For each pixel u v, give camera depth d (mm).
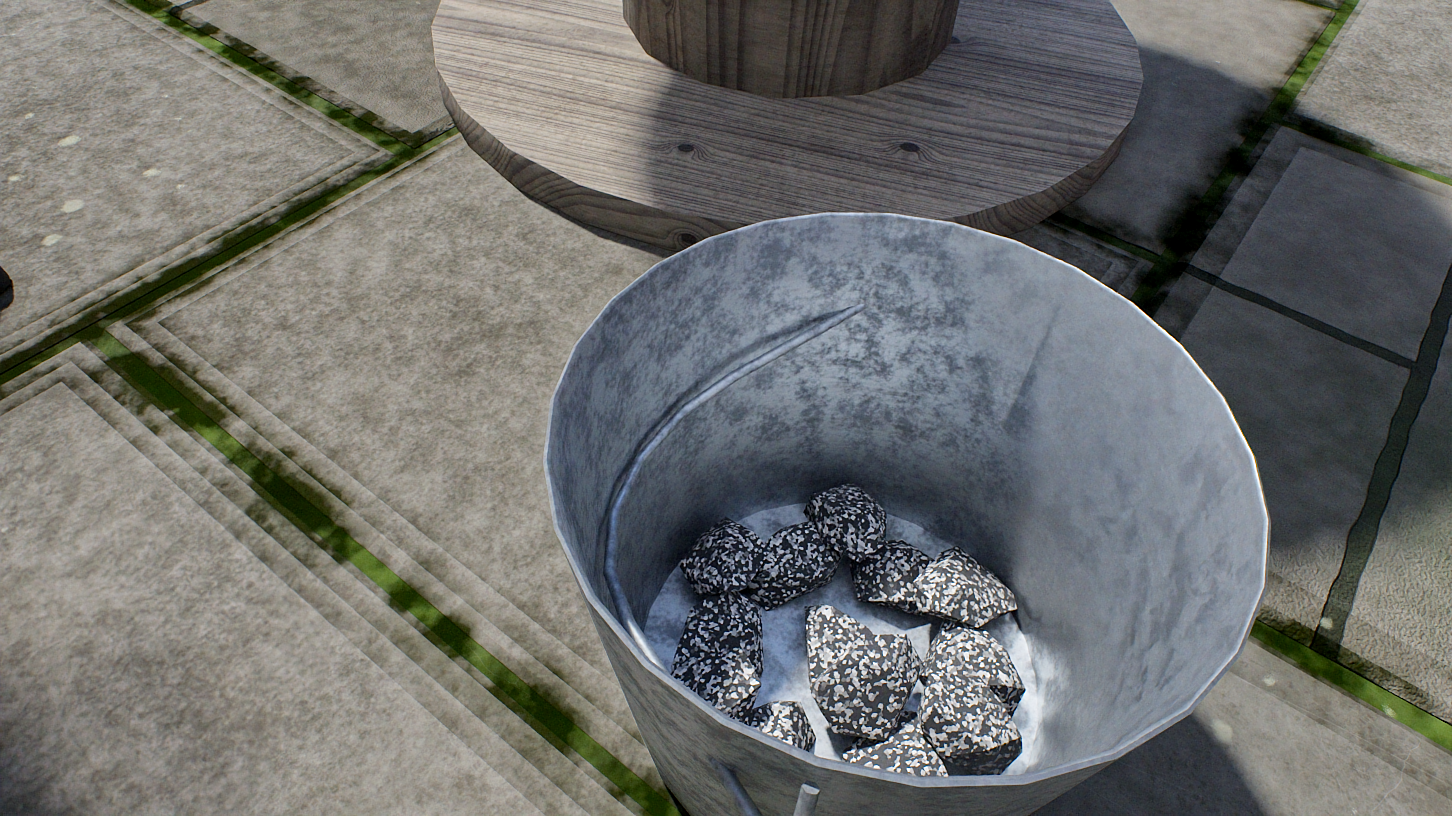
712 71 850
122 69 917
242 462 609
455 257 746
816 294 487
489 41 900
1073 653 480
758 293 475
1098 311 434
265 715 494
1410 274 775
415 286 722
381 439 621
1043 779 278
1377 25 1079
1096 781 487
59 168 806
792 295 483
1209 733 506
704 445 522
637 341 435
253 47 954
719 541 533
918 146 805
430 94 906
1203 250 787
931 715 461
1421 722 518
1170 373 409
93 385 644
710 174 767
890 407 537
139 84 900
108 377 649
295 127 861
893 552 547
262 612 534
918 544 577
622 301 414
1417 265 784
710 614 513
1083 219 812
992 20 967
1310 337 719
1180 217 818
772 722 474
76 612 530
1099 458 459
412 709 499
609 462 443
